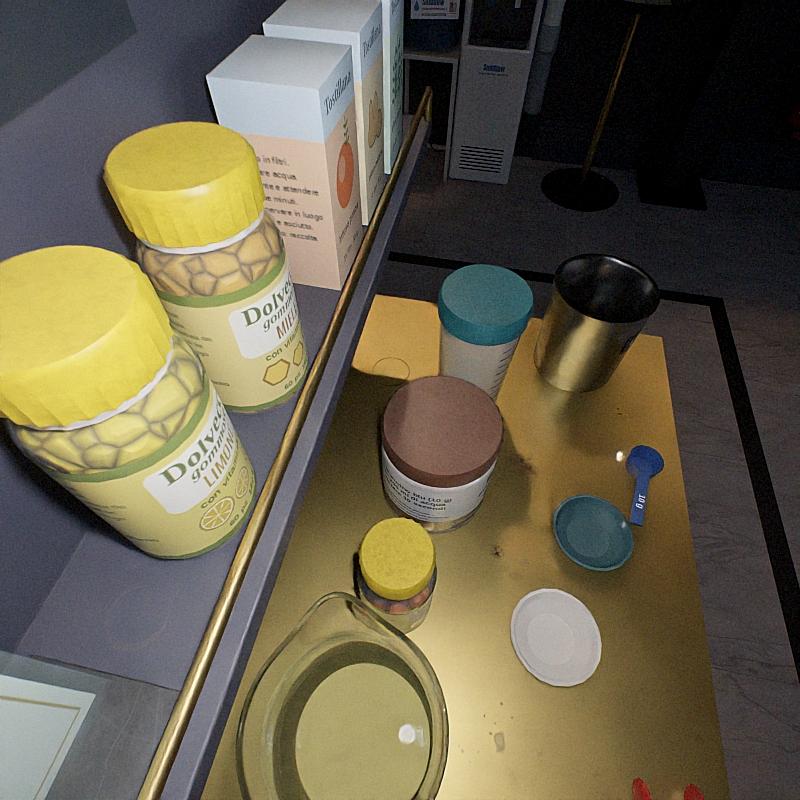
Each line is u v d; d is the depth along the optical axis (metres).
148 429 0.157
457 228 2.346
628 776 0.391
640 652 0.444
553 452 0.565
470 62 2.132
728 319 2.008
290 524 0.252
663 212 2.449
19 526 0.202
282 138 0.265
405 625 0.412
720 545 1.449
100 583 0.226
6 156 0.170
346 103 0.284
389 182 0.367
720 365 1.862
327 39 0.292
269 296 0.224
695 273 2.176
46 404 0.133
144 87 0.229
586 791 0.385
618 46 2.265
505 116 2.276
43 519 0.213
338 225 0.311
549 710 0.416
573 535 0.503
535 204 2.473
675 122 2.464
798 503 1.532
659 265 2.205
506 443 0.571
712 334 1.957
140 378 0.148
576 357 0.565
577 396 0.613
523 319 0.451
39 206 0.186
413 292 2.076
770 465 1.610
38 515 0.210
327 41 0.293
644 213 2.441
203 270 0.199
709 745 0.404
